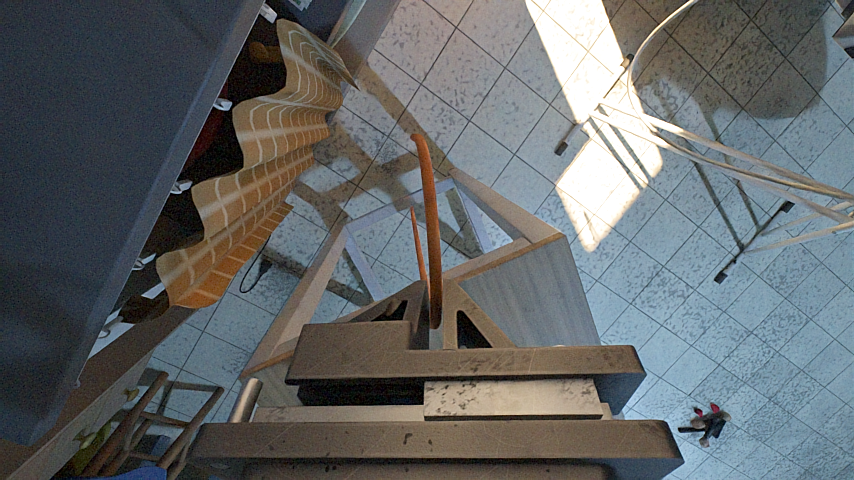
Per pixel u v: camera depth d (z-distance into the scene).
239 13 0.266
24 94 0.268
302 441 0.075
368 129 1.128
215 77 0.285
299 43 0.448
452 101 1.125
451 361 0.085
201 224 0.712
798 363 1.600
